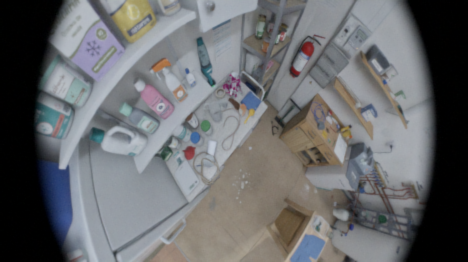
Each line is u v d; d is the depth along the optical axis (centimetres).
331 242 116.0
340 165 85.7
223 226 135.4
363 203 104.5
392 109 37.0
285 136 156.3
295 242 75.9
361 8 27.1
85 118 12.8
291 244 77.9
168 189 63.0
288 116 171.7
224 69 94.0
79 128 11.8
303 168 163.7
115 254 13.6
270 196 150.5
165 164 81.7
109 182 24.9
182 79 63.0
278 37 76.1
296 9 51.9
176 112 54.9
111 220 18.0
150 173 55.6
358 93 62.6
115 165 32.1
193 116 76.7
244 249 123.9
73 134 10.8
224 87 99.3
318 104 106.1
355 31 36.7
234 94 96.0
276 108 195.4
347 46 47.3
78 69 13.0
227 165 164.8
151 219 34.6
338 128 96.1
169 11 22.7
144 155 46.6
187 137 81.4
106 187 22.5
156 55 39.1
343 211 113.6
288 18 79.0
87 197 13.7
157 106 42.8
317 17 58.3
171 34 38.7
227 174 160.5
